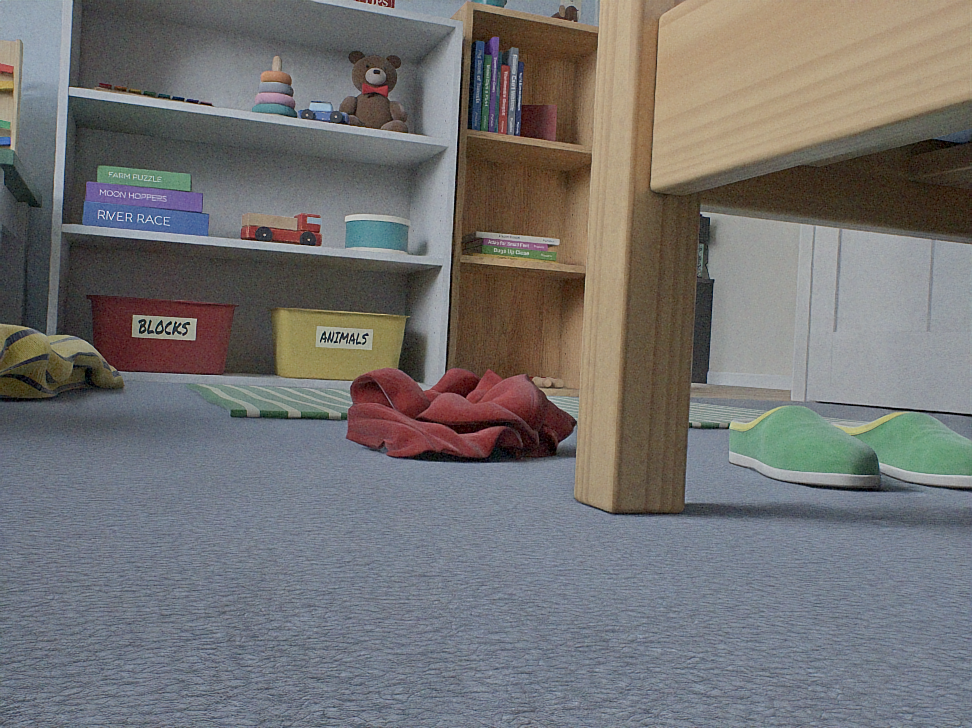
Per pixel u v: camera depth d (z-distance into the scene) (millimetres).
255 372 2551
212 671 267
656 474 591
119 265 2424
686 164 544
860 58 416
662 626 338
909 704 270
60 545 417
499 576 402
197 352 2217
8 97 2190
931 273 2790
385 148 2441
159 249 2351
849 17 424
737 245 6143
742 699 267
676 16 562
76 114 2245
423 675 273
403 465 785
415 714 243
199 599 341
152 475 650
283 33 2492
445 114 2424
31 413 1109
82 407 1246
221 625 311
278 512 530
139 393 1644
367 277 2653
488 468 795
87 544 422
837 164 653
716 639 325
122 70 2415
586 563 437
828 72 435
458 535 489
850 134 422
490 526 521
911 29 389
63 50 2061
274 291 2563
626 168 583
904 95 391
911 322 2839
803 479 783
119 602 332
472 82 2506
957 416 2620
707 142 525
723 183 543
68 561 388
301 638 302
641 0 580
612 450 583
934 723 256
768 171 504
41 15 2369
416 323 2581
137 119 2264
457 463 820
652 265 587
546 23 2541
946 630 352
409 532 491
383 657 287
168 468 690
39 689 246
